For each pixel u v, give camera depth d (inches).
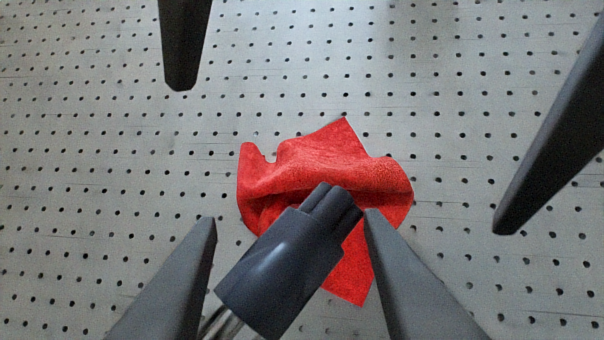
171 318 3.22
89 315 16.42
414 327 3.06
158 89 20.23
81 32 22.80
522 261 14.35
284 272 4.09
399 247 3.98
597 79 2.64
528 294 13.92
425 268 3.68
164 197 17.86
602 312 13.32
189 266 3.82
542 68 17.00
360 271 15.03
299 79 18.95
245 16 21.04
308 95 18.53
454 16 18.76
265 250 4.32
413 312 3.20
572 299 13.62
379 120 17.43
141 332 3.10
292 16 20.47
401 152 16.70
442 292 3.39
